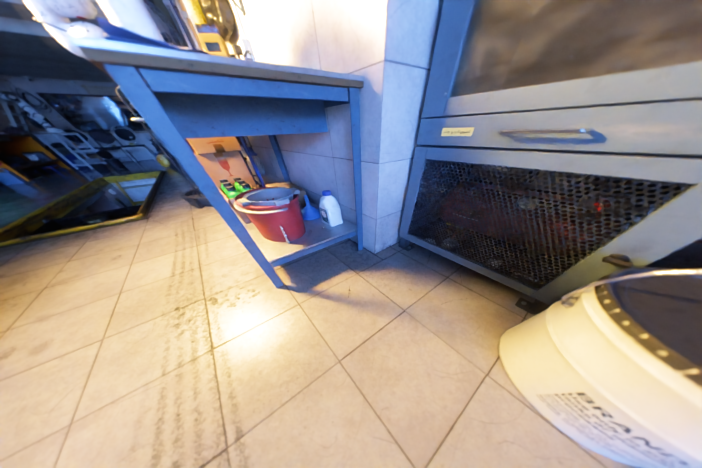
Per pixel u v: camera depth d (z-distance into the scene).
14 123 3.591
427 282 0.777
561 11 0.522
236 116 0.509
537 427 0.398
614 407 0.286
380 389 0.465
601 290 0.316
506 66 0.636
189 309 0.698
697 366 0.206
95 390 0.484
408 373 0.493
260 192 0.737
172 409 0.445
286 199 0.631
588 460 0.357
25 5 1.851
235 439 0.398
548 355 0.374
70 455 0.386
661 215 0.332
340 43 0.480
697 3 0.400
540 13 0.548
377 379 0.484
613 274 0.332
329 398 0.453
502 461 0.359
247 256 0.985
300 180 1.208
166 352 0.562
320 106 0.619
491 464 0.357
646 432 0.265
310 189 1.160
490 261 0.643
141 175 3.227
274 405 0.445
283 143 1.100
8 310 0.724
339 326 0.618
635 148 0.317
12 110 3.724
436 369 0.499
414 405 0.436
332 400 0.449
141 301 0.741
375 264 0.892
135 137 4.760
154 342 0.591
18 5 1.848
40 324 0.664
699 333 0.244
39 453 0.390
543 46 0.574
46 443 0.402
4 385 0.501
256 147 1.581
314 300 0.715
